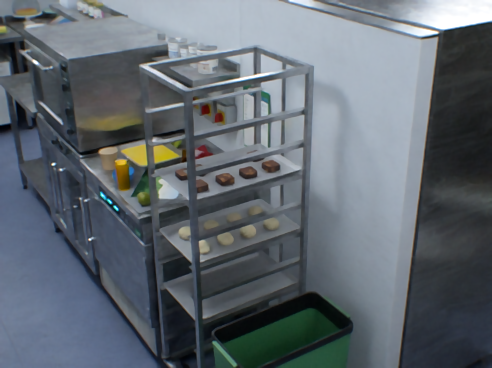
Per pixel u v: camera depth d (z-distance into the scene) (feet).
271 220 9.334
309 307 9.376
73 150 11.716
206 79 10.217
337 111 8.631
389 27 7.455
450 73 7.551
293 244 10.404
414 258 8.540
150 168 8.880
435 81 7.500
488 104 8.150
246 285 9.719
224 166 8.120
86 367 10.933
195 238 8.191
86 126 11.279
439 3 8.499
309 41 8.777
